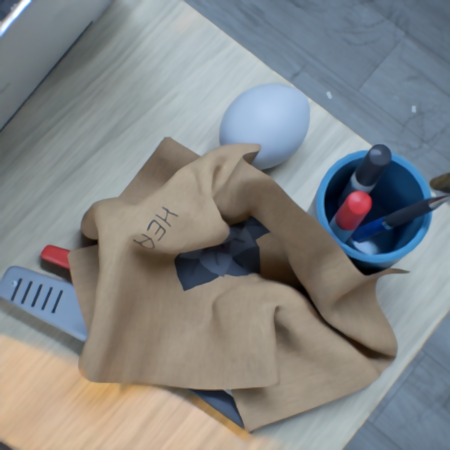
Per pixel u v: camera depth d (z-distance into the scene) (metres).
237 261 0.585
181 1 0.642
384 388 0.571
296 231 0.512
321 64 1.603
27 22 0.407
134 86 0.624
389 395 1.451
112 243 0.491
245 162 0.493
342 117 1.577
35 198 0.602
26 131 0.614
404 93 1.590
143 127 0.616
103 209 0.506
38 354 0.575
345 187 0.556
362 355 0.564
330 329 0.544
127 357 0.533
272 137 0.555
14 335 0.578
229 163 0.548
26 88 0.562
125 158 0.610
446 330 1.480
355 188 0.520
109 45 0.632
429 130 1.572
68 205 0.601
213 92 0.624
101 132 0.615
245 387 0.528
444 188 1.545
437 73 1.601
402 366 0.575
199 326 0.566
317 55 1.608
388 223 0.524
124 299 0.510
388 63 1.605
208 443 0.561
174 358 0.564
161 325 0.562
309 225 0.494
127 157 0.610
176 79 0.626
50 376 0.571
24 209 0.600
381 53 1.610
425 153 1.561
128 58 0.630
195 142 0.614
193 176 0.529
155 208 0.504
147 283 0.543
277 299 0.531
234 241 0.585
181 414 0.566
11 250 0.592
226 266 0.579
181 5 0.641
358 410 0.568
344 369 0.540
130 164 0.609
